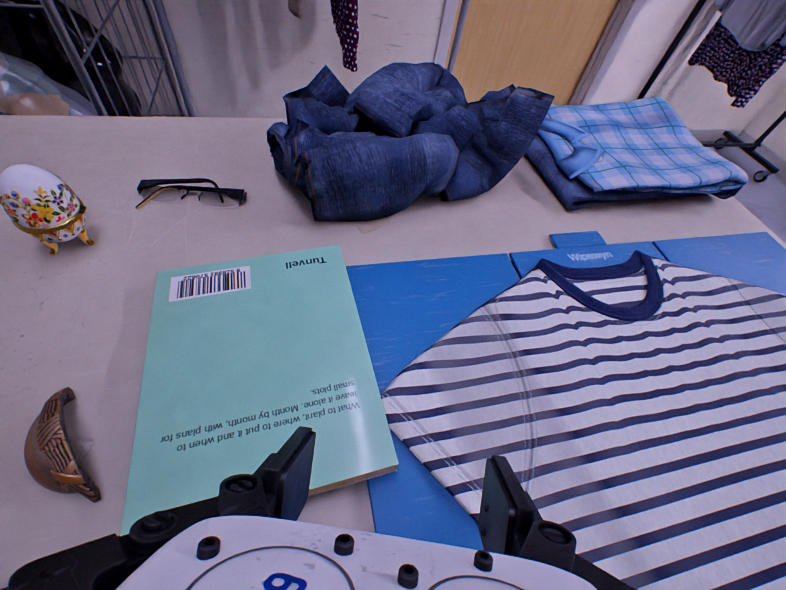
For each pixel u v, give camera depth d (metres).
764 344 0.454
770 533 0.323
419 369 0.374
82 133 0.545
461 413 0.351
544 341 0.414
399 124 0.524
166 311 0.364
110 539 0.095
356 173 0.435
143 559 0.092
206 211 0.484
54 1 1.220
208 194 0.503
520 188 0.606
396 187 0.475
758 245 0.582
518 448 0.339
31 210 0.359
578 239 0.533
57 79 1.292
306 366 0.338
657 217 0.608
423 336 0.402
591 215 0.588
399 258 0.479
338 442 0.298
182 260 0.433
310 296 0.387
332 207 0.471
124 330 0.372
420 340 0.399
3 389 0.325
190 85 1.728
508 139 0.502
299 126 0.425
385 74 0.546
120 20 1.492
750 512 0.332
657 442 0.360
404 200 0.503
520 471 0.328
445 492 0.313
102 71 1.331
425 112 0.542
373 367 0.373
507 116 0.488
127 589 0.065
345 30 1.296
